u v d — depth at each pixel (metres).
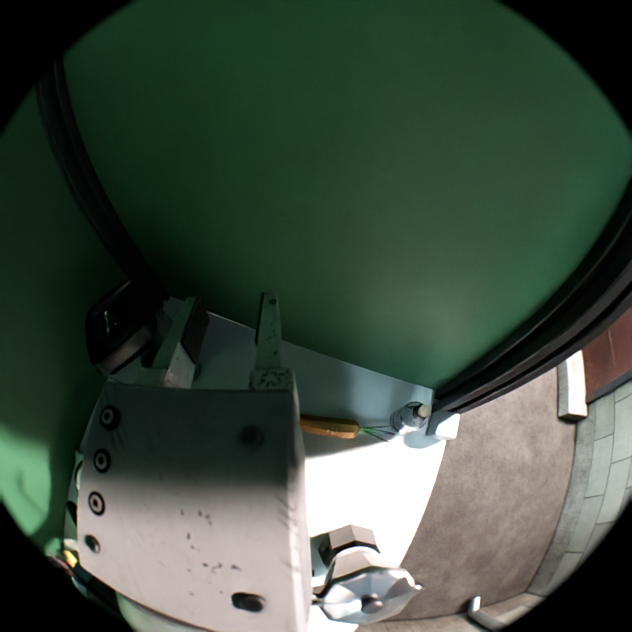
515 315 0.180
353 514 0.280
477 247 0.149
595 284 0.085
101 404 0.058
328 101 0.106
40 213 0.160
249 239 0.240
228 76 0.100
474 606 0.327
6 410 0.117
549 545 0.442
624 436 0.353
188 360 0.112
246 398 0.065
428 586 0.563
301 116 0.120
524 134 0.071
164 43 0.067
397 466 0.317
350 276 0.232
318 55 0.081
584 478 0.553
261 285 0.305
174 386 0.093
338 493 0.299
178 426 0.057
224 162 0.167
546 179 0.083
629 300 0.059
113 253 0.314
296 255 0.236
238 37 0.072
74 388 0.291
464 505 0.813
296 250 0.230
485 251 0.148
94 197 0.234
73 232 0.237
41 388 0.210
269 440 0.056
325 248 0.214
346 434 0.325
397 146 0.118
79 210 0.233
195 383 0.387
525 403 1.055
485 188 0.113
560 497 0.648
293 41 0.074
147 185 0.213
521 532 0.615
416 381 0.373
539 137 0.066
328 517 0.279
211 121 0.134
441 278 0.189
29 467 0.135
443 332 0.246
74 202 0.217
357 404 0.371
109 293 0.276
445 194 0.130
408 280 0.207
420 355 0.303
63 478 0.221
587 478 0.524
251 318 0.404
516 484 0.809
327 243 0.208
